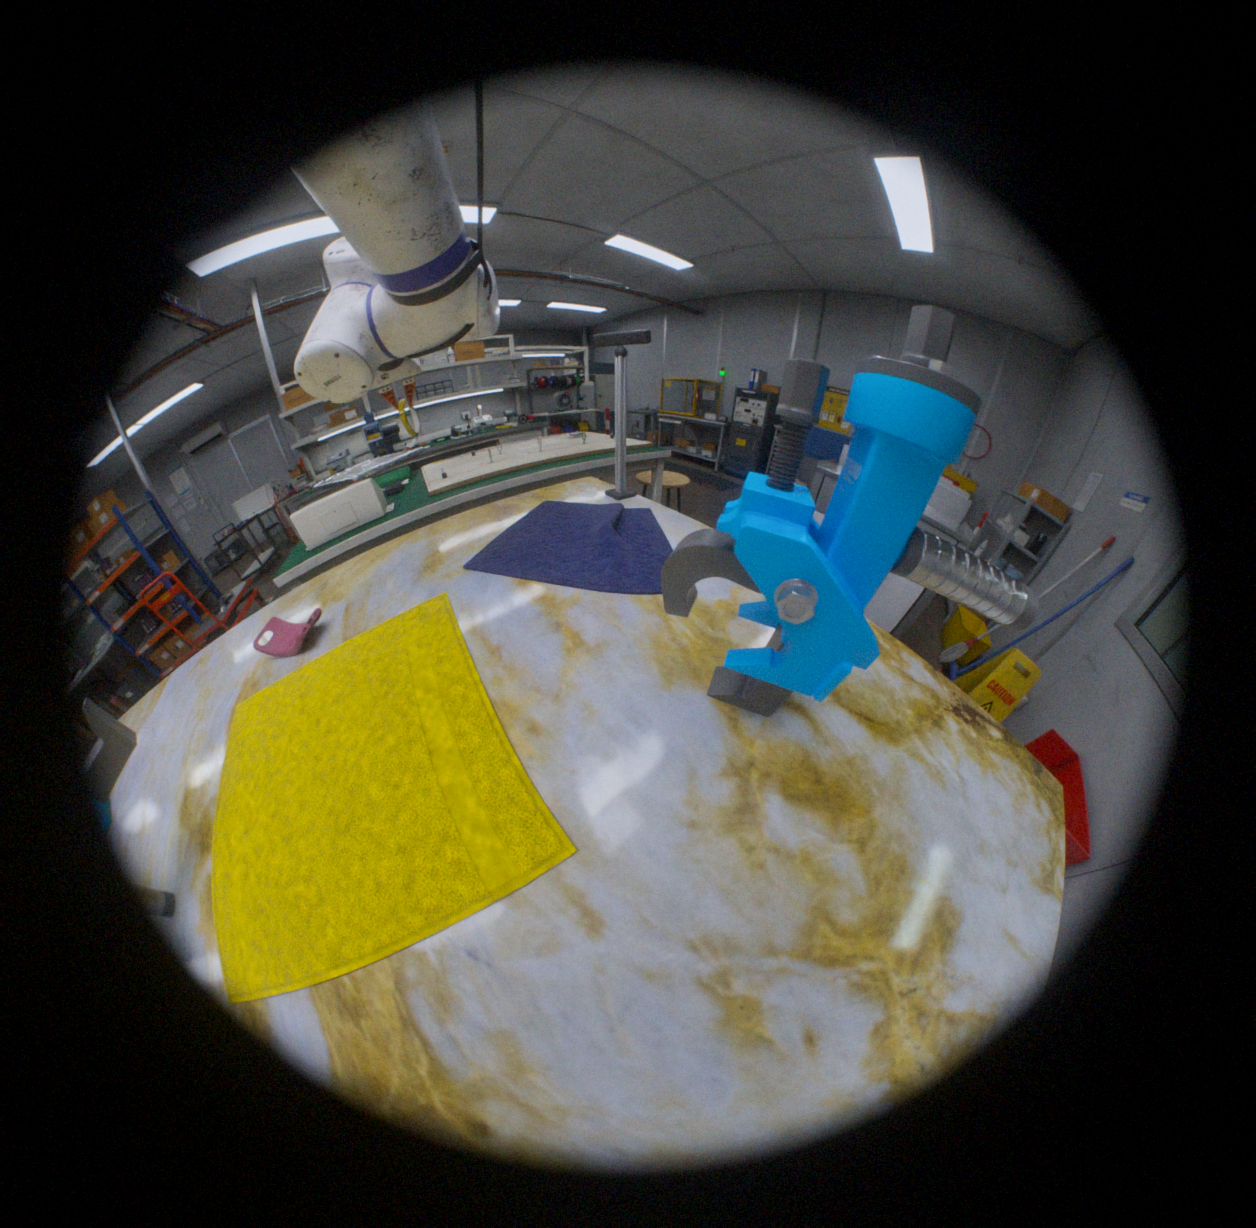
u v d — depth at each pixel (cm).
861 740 21.9
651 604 36.9
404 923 10.1
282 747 17.4
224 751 14.1
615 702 26.4
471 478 75.3
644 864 16.0
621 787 20.5
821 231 74.3
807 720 24.3
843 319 176.4
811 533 16.4
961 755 18.0
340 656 28.0
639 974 10.0
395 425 171.9
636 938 12.0
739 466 360.1
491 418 225.0
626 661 30.1
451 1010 6.2
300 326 108.6
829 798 18.4
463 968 8.9
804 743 22.5
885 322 143.7
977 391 110.7
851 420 9.1
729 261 161.5
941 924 7.2
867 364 7.0
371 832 14.6
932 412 5.7
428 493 72.9
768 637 32.7
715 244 133.8
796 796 19.0
